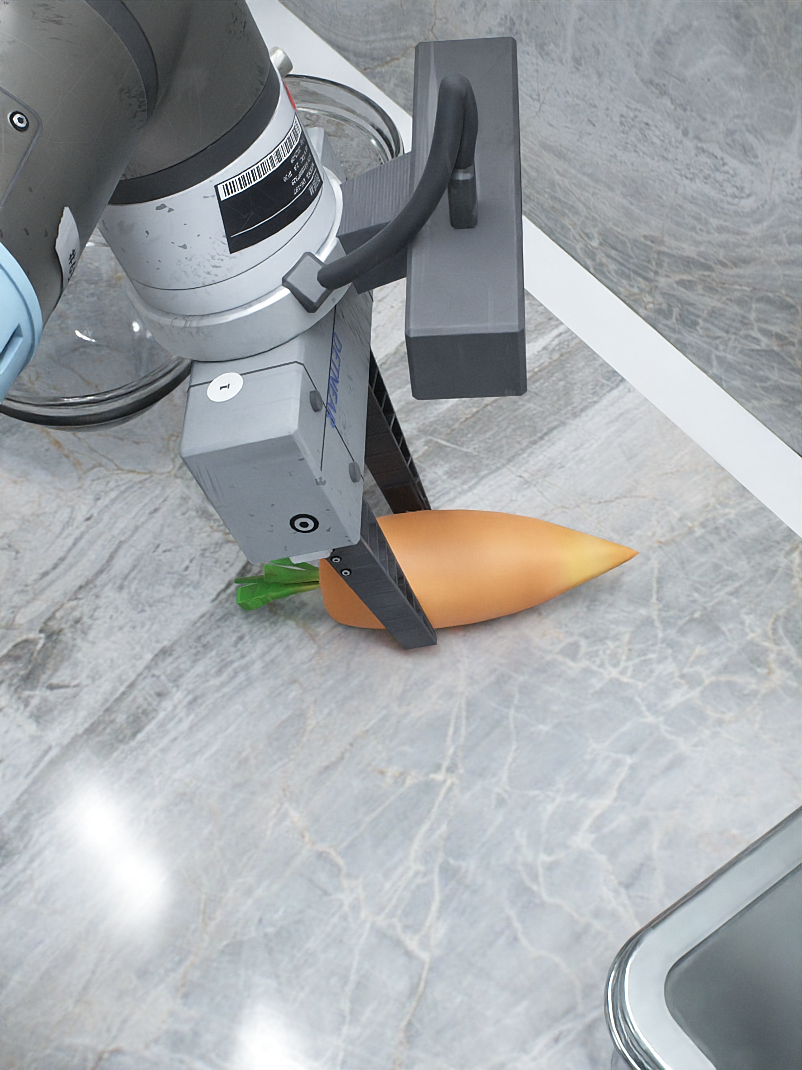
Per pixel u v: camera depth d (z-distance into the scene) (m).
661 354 0.685
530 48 0.665
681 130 0.613
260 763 0.572
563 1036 0.517
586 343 0.688
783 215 0.590
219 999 0.524
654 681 0.592
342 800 0.564
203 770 0.570
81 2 0.361
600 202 0.679
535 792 0.566
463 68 0.484
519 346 0.420
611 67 0.628
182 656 0.597
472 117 0.416
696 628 0.605
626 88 0.627
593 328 0.693
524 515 0.634
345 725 0.581
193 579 0.616
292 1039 0.516
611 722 0.582
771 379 0.645
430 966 0.530
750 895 0.466
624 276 0.692
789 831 0.477
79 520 0.632
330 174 0.478
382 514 0.634
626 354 0.685
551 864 0.551
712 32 0.572
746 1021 0.449
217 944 0.534
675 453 0.652
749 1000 0.452
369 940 0.535
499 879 0.548
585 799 0.565
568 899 0.544
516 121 0.467
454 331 0.417
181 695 0.587
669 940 0.458
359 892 0.545
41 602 0.610
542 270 0.712
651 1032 0.443
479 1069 0.511
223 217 0.432
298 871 0.549
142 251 0.442
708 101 0.592
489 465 0.648
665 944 0.458
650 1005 0.448
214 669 0.594
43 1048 0.514
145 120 0.386
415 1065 0.512
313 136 0.520
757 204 0.599
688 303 0.665
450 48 0.490
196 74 0.406
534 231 0.726
